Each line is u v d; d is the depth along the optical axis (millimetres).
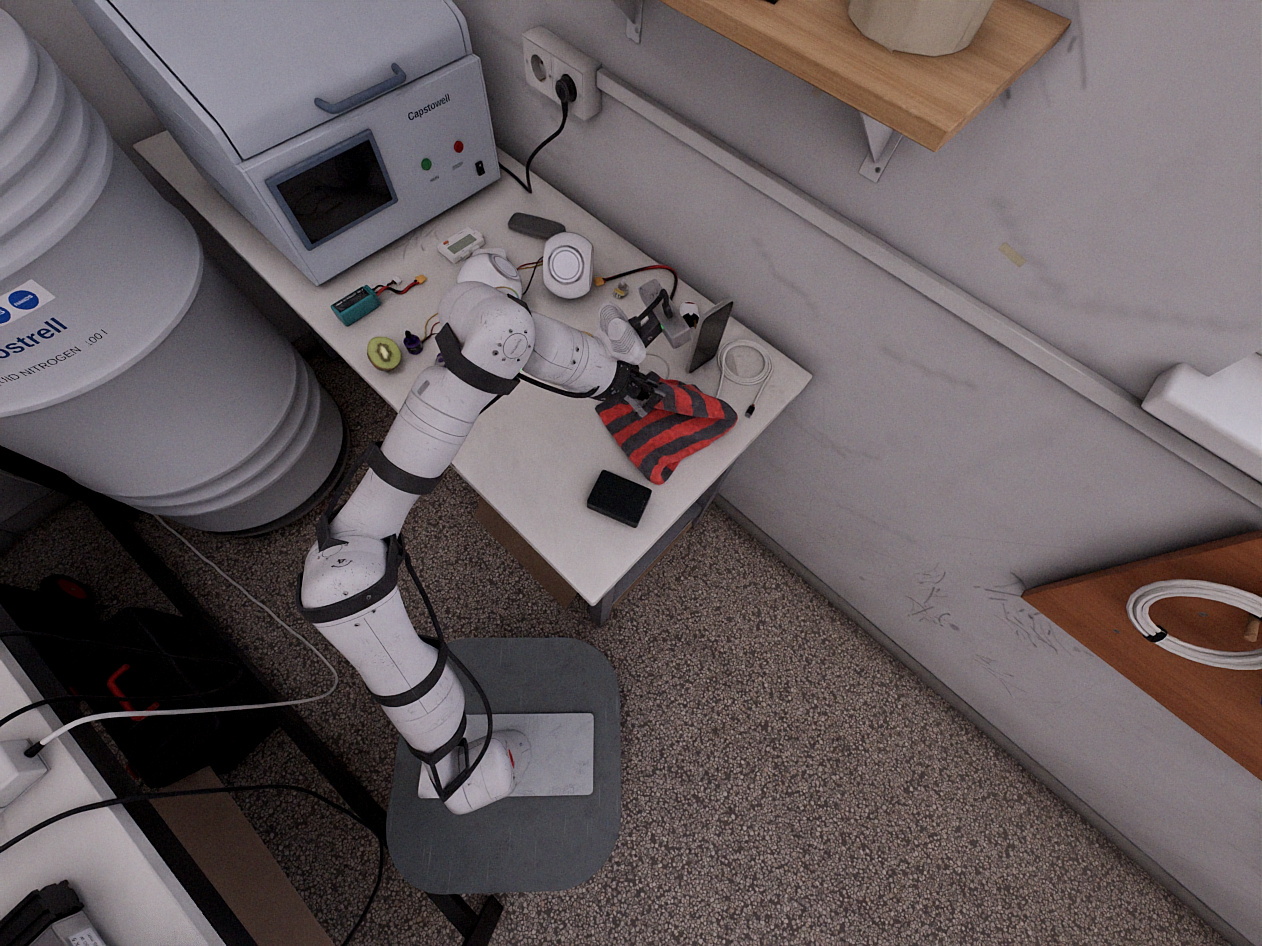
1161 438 605
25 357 756
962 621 1135
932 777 1338
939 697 1421
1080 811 1304
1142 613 705
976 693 1290
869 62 406
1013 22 443
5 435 868
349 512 554
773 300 906
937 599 1146
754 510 1478
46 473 1255
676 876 1222
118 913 573
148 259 840
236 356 1050
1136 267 531
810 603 1511
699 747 1339
